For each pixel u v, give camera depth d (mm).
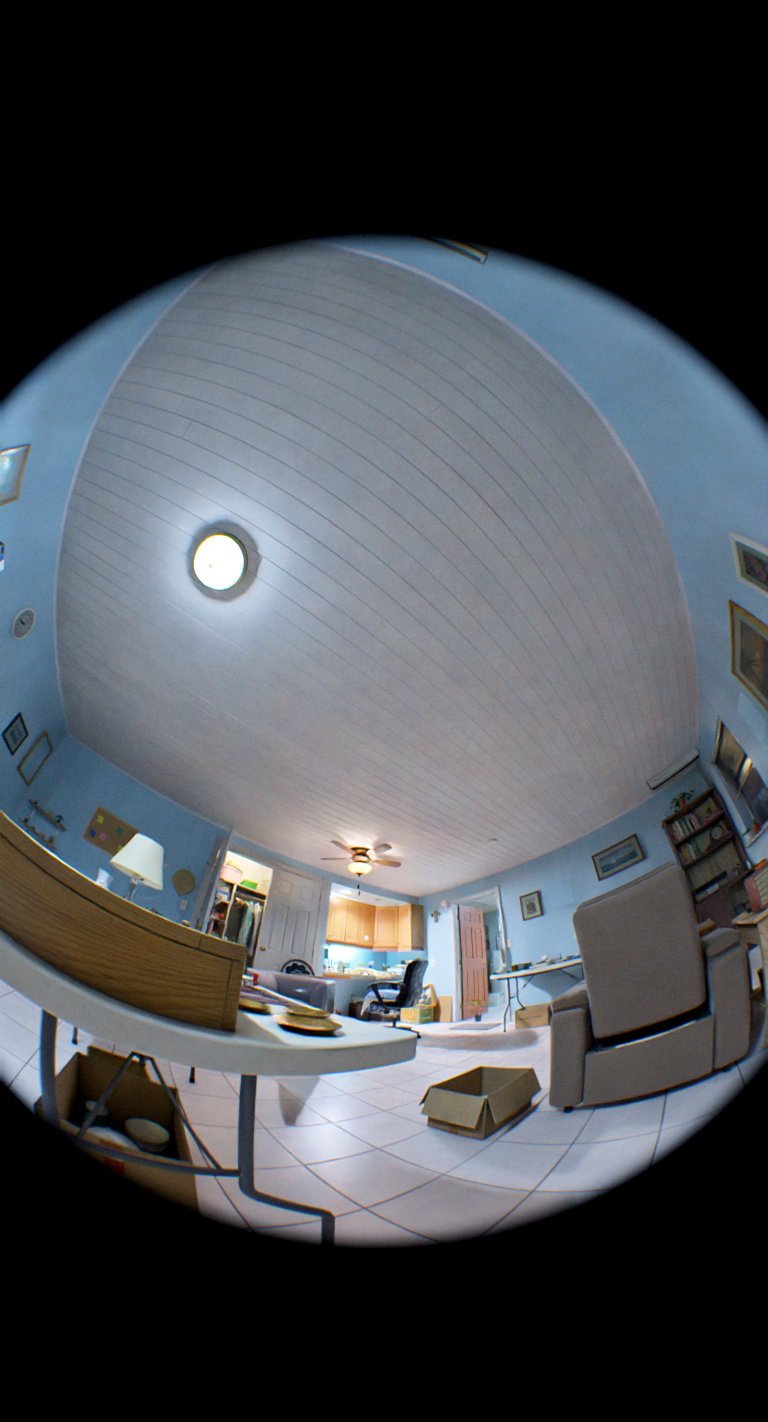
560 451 678
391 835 3034
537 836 3051
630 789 2384
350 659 1595
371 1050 218
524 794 2435
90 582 1105
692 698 1485
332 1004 1843
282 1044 178
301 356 424
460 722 1880
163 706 1883
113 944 151
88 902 154
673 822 2070
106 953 139
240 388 513
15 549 453
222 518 1012
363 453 831
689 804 1824
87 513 766
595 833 2936
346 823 2892
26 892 102
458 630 1434
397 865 3415
